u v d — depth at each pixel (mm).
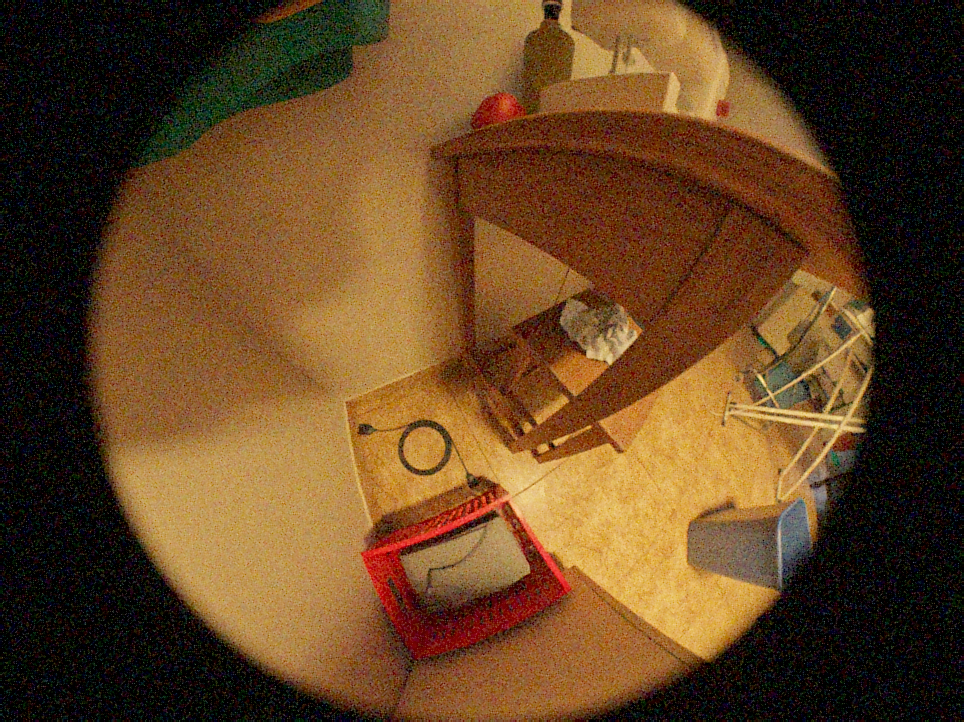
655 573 213
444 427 631
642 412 231
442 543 315
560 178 105
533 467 543
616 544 330
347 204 231
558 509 444
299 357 379
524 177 133
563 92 95
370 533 323
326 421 437
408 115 165
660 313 80
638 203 69
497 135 100
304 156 137
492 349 852
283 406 290
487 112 140
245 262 176
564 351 312
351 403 624
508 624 134
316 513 221
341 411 550
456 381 760
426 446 588
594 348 306
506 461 560
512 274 570
